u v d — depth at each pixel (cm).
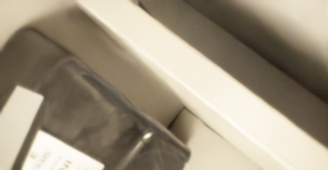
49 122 51.0
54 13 46.1
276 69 62.4
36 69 42.1
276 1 42.7
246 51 64.0
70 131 53.1
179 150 58.2
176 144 58.1
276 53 56.8
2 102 42.3
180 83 38.7
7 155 16.5
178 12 67.9
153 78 57.1
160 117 60.8
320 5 36.8
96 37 50.0
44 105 18.4
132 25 40.9
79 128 53.7
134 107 49.1
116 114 55.8
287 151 35.2
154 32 40.2
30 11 44.6
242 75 63.4
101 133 55.8
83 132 54.3
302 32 44.6
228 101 37.2
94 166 57.0
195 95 38.2
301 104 60.5
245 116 36.6
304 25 42.8
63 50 42.5
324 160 34.3
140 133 59.3
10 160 16.4
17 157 16.7
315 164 34.4
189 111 62.0
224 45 65.0
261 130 36.0
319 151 34.6
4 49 43.9
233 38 64.9
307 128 59.6
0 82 42.9
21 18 44.4
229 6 54.4
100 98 53.4
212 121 49.4
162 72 41.8
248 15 52.2
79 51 49.6
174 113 61.9
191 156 60.5
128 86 55.5
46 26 46.2
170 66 39.1
